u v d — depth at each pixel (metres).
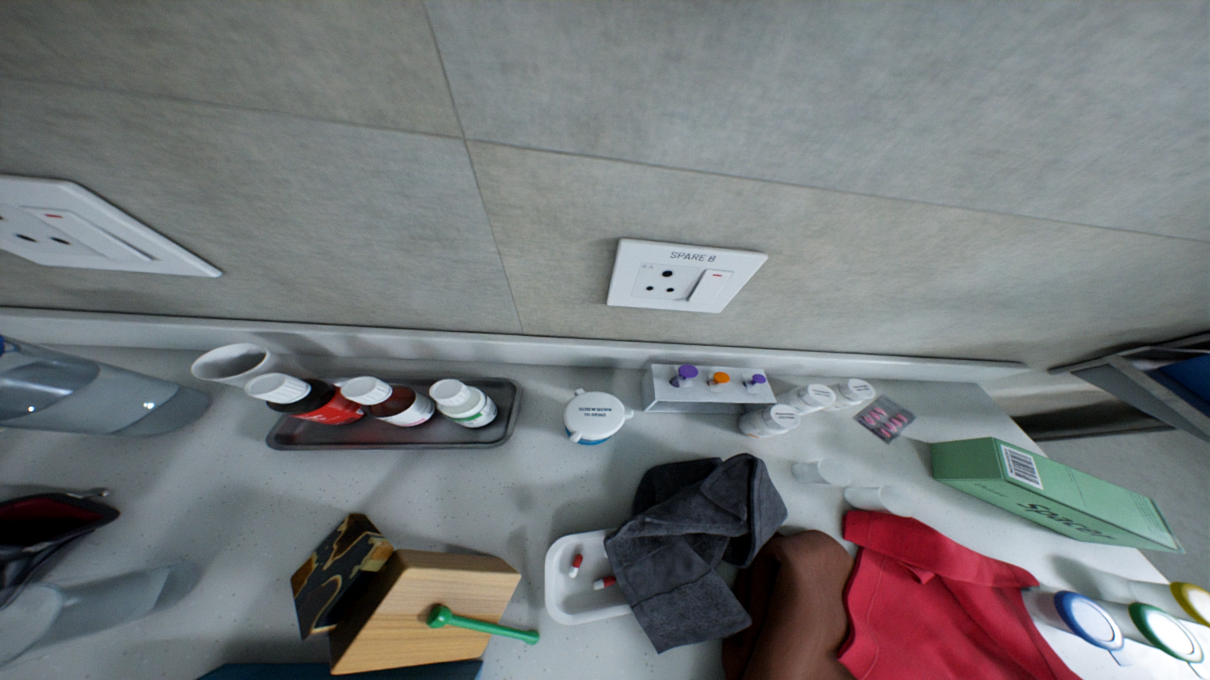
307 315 0.305
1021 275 0.256
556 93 0.133
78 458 0.263
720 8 0.110
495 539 0.266
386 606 0.174
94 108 0.137
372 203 0.184
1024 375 0.505
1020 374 0.500
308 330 0.308
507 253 0.226
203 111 0.138
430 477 0.291
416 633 0.180
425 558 0.206
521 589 0.246
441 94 0.133
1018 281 0.264
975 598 0.270
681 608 0.232
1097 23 0.114
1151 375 0.369
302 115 0.140
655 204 0.187
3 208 0.176
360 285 0.260
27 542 0.219
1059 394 0.622
